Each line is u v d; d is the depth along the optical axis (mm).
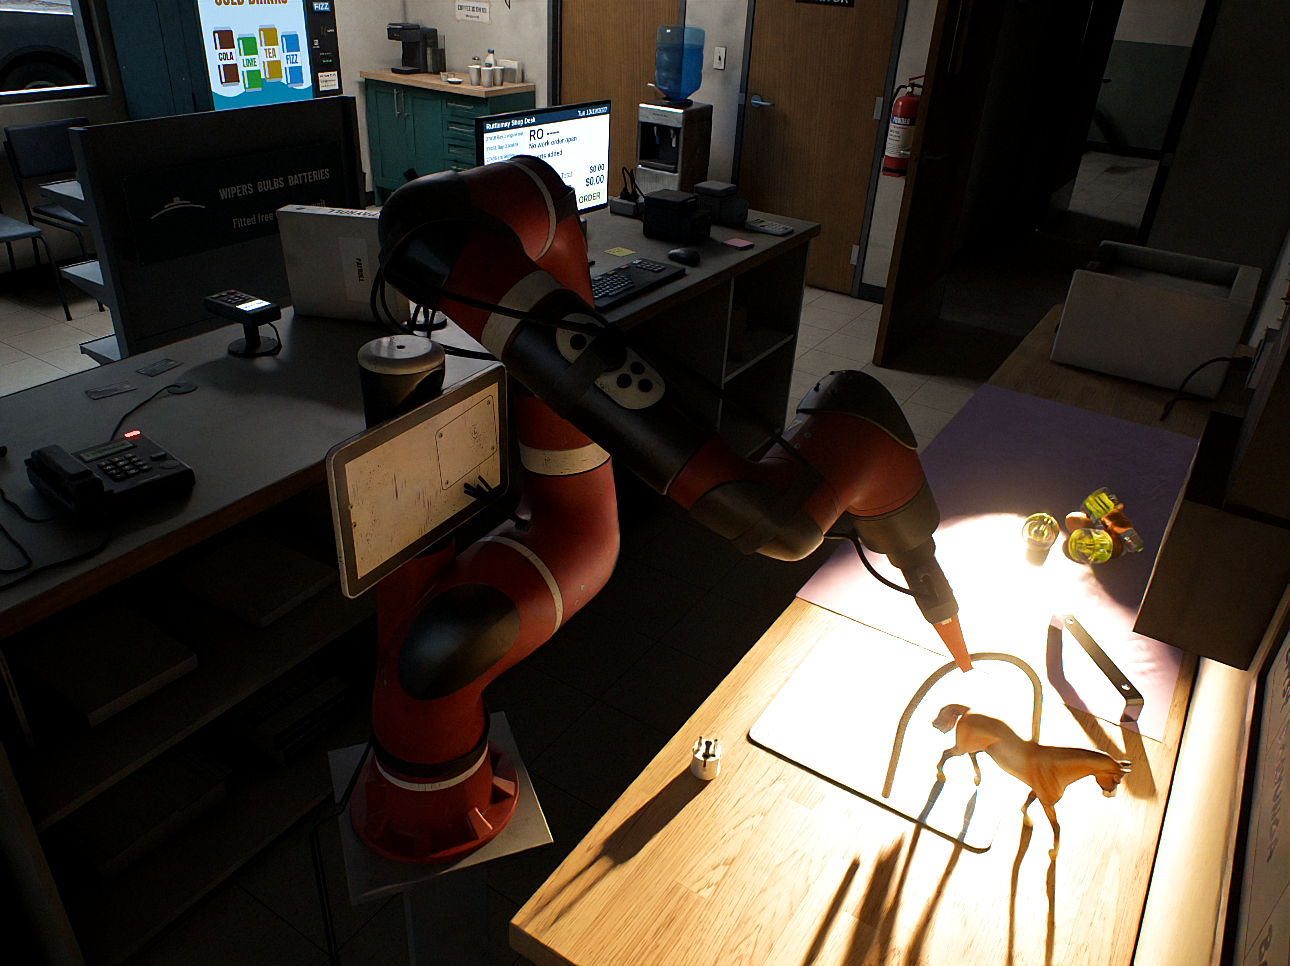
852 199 5420
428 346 928
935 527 917
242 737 2257
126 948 1802
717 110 5659
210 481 1706
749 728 1252
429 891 1232
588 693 2610
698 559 3197
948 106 4362
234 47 4837
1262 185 4350
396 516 946
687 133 5302
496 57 6375
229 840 2023
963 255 6400
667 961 962
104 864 1902
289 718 2198
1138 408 2208
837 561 1599
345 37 6306
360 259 2315
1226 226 4487
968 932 1008
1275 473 865
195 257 3410
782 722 1262
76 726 1746
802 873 1061
